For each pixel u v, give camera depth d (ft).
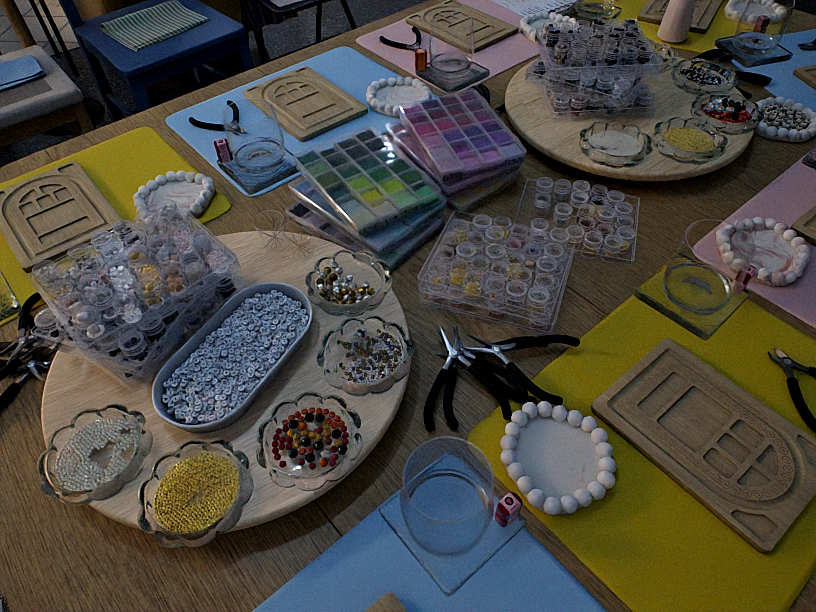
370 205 2.533
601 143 2.851
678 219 2.697
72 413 1.953
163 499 1.729
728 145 2.866
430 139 2.804
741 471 1.860
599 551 1.741
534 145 2.941
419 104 3.289
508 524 1.733
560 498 1.824
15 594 1.698
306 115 3.273
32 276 2.535
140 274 1.956
